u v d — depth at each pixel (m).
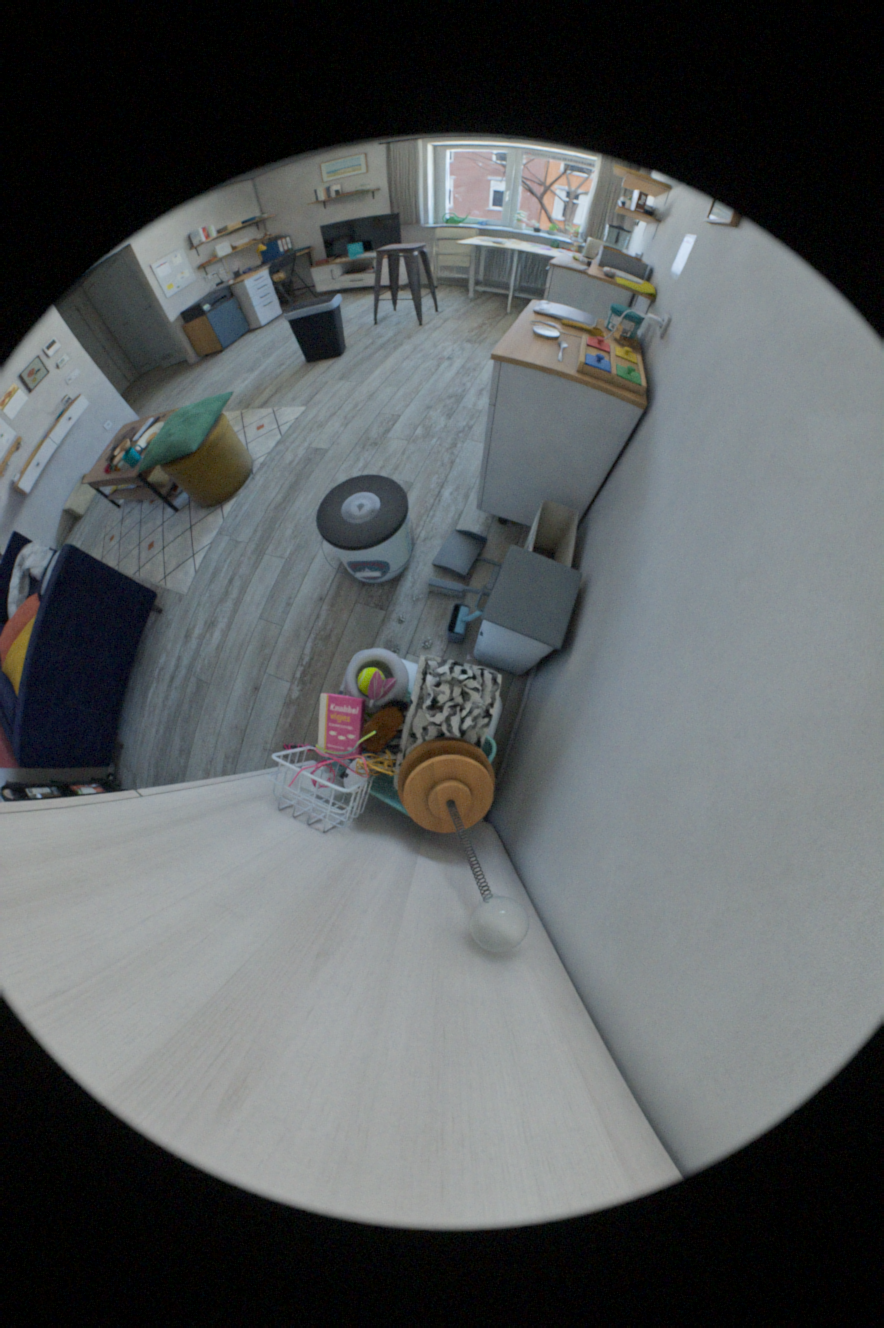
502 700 1.201
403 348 1.544
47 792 0.593
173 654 1.214
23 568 0.731
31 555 0.762
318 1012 0.145
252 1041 0.093
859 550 0.090
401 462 1.357
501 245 0.962
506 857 0.668
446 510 1.315
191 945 0.146
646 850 0.268
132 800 0.274
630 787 0.346
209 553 1.288
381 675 0.638
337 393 1.456
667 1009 0.129
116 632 0.941
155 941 0.125
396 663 0.651
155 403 1.581
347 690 0.648
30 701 0.527
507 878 0.544
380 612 1.244
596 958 0.248
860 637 0.095
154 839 0.240
